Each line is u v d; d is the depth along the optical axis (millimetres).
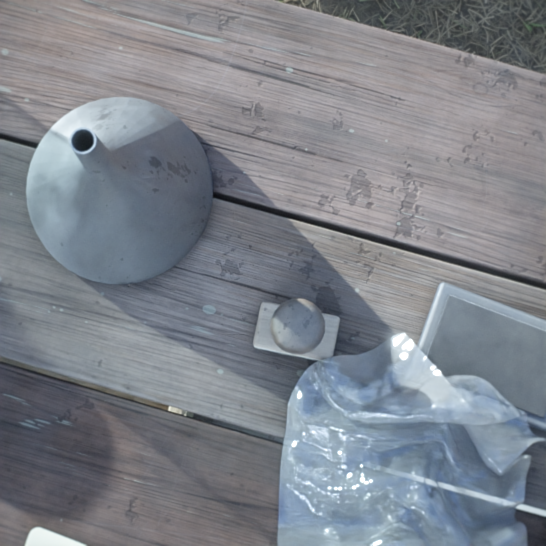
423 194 699
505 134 704
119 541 671
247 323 688
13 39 716
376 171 701
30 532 669
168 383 683
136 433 680
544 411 664
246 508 673
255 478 675
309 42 713
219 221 697
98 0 719
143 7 718
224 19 716
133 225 649
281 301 690
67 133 667
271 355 685
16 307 691
